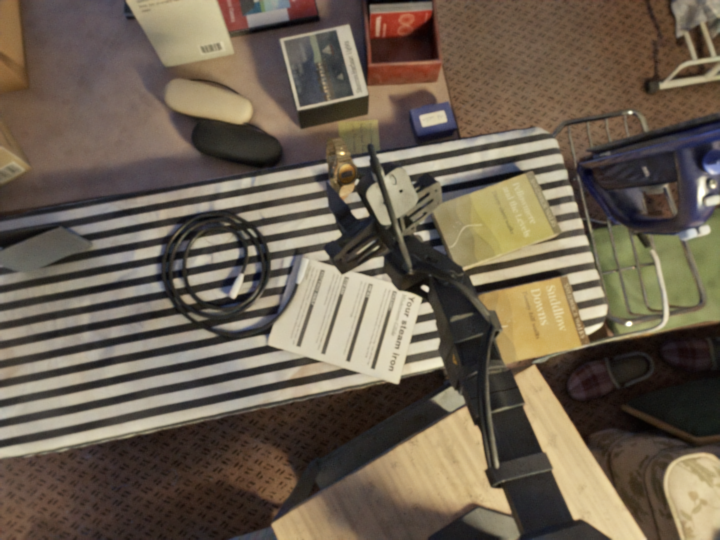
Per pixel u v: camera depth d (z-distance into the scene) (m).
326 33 0.929
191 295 0.826
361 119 0.965
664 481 1.089
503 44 1.823
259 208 0.865
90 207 0.861
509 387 0.473
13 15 0.924
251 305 0.824
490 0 1.860
